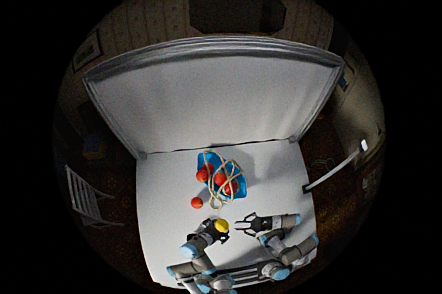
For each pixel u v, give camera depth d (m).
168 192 1.009
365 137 1.457
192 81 0.663
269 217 0.700
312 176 1.872
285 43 0.498
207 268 0.458
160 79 0.615
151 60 0.481
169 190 1.016
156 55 0.474
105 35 0.743
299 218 0.656
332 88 0.686
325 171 1.897
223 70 0.625
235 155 1.140
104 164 1.437
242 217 0.946
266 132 1.093
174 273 0.432
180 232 0.889
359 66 1.234
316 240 0.502
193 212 0.956
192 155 1.134
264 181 1.056
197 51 0.487
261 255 0.814
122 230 1.486
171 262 0.775
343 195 1.707
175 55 0.486
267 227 0.671
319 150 2.045
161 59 0.533
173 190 1.017
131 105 0.711
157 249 0.814
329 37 0.950
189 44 0.459
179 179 1.053
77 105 1.240
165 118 0.842
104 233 1.400
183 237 0.874
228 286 0.471
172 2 0.717
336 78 0.616
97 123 1.605
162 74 0.595
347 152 1.925
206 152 1.146
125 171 1.649
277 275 0.547
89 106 1.290
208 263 0.472
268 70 0.649
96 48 0.798
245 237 0.882
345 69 1.766
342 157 1.990
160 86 0.648
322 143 2.098
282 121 1.013
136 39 0.915
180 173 1.072
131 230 1.508
